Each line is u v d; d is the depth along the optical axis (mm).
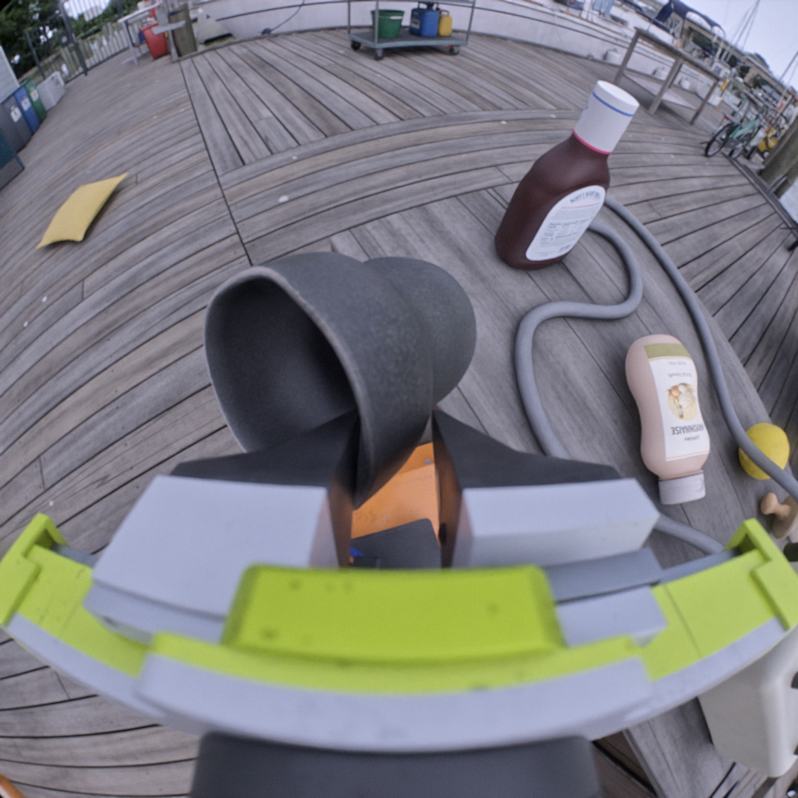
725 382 376
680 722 218
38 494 773
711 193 1747
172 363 986
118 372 951
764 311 1347
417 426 106
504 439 325
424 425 112
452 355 137
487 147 1473
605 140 219
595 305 369
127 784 433
